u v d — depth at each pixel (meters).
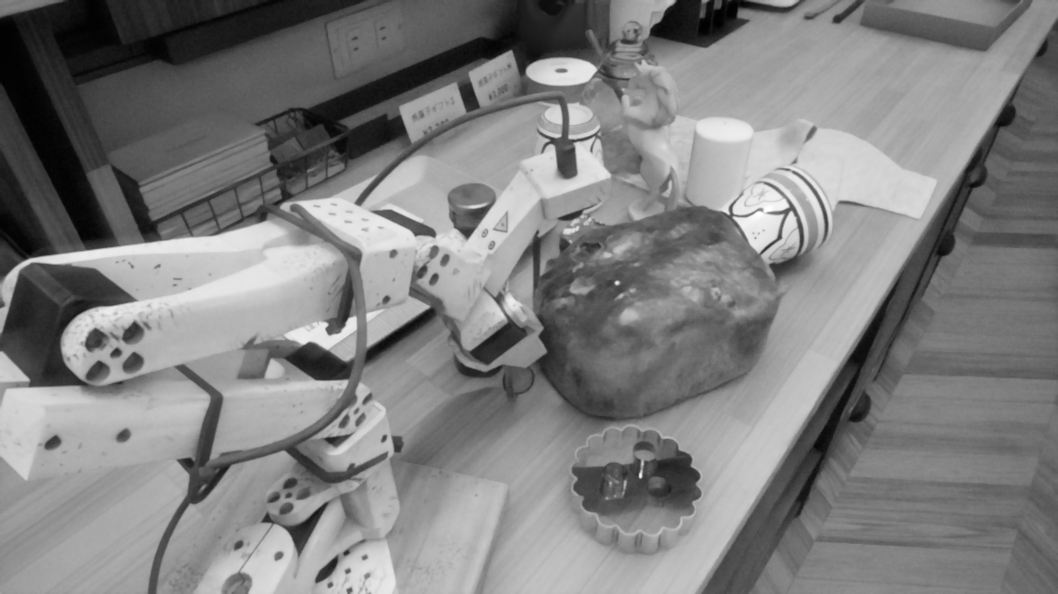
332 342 0.537
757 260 0.476
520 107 0.869
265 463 0.433
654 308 0.430
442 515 0.402
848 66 0.946
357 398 0.297
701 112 0.845
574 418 0.478
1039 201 2.215
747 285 0.456
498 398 0.494
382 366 0.522
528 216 0.339
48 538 0.416
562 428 0.471
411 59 0.934
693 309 0.434
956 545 1.305
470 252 0.362
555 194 0.331
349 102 0.837
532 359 0.431
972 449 1.475
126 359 0.205
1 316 0.516
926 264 1.404
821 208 0.558
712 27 1.073
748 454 0.451
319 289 0.258
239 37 0.695
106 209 0.531
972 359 1.680
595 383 0.451
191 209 0.629
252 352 0.292
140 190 0.586
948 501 1.379
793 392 0.491
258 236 0.269
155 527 0.420
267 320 0.239
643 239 0.476
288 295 0.244
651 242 0.476
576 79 0.860
